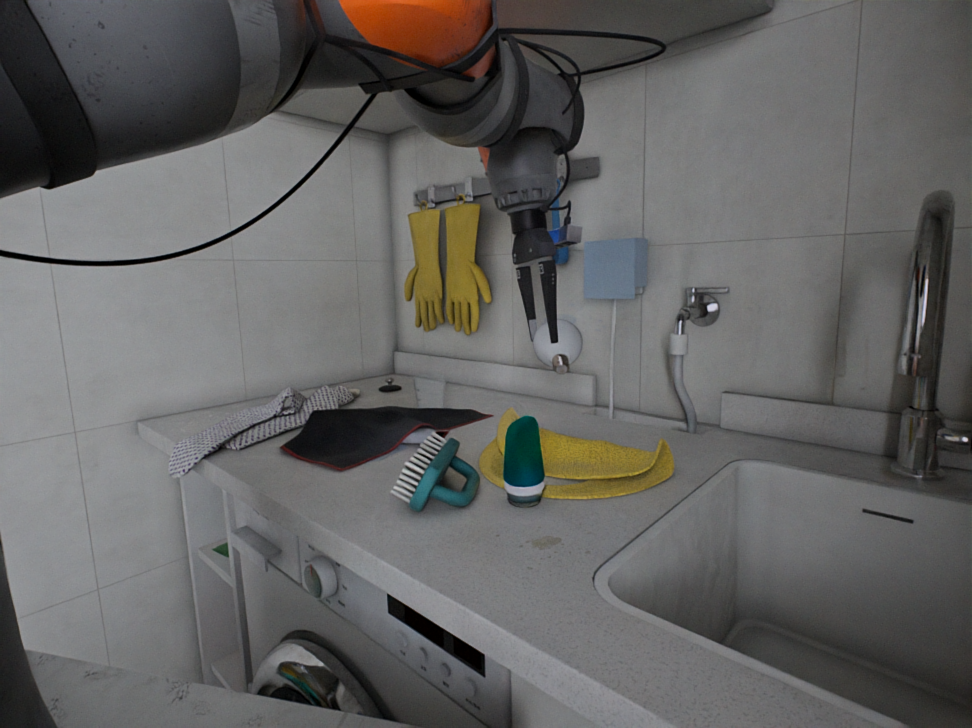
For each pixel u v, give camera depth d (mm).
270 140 1135
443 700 552
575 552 487
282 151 1156
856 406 744
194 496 1061
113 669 423
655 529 529
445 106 546
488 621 393
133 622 1017
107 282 942
